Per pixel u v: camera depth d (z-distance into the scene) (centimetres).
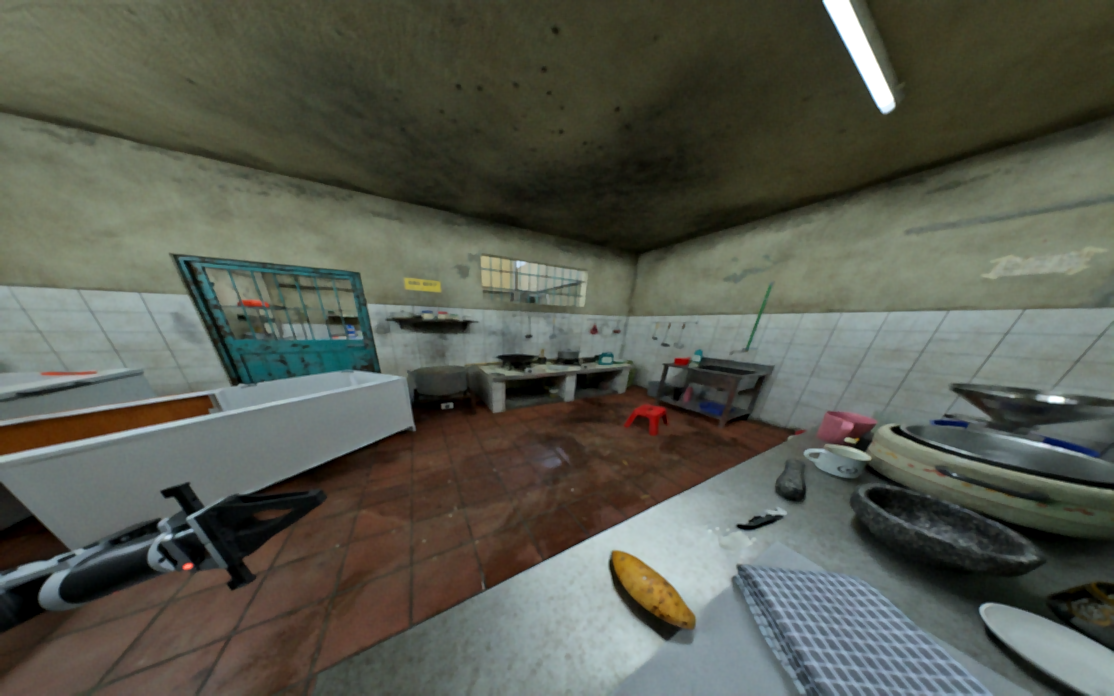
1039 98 93.4
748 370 214.0
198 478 93.9
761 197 168.5
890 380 155.8
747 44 78.0
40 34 80.1
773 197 168.1
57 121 116.4
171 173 137.2
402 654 25.8
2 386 100.5
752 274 210.7
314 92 98.3
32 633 63.1
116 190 131.4
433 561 84.6
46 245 127.7
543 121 109.6
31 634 62.9
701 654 26.2
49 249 128.5
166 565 20.7
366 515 103.7
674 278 272.6
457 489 121.0
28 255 126.4
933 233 136.8
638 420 215.4
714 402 245.0
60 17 75.3
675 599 29.3
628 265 307.9
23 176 119.0
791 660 24.4
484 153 131.4
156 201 138.1
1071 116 100.7
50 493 69.8
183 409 121.7
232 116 111.1
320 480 125.6
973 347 131.1
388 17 73.3
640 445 170.3
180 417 121.3
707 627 28.6
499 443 168.3
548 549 90.1
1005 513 43.8
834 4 65.0
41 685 54.4
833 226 168.0
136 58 86.8
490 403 229.0
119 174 130.2
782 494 52.2
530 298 566.2
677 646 26.8
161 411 116.1
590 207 188.9
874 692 21.2
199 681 55.6
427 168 145.4
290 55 84.6
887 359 155.7
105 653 59.7
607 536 40.8
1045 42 75.5
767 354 208.8
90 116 113.0
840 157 127.8
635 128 112.3
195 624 65.8
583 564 35.9
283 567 81.4
